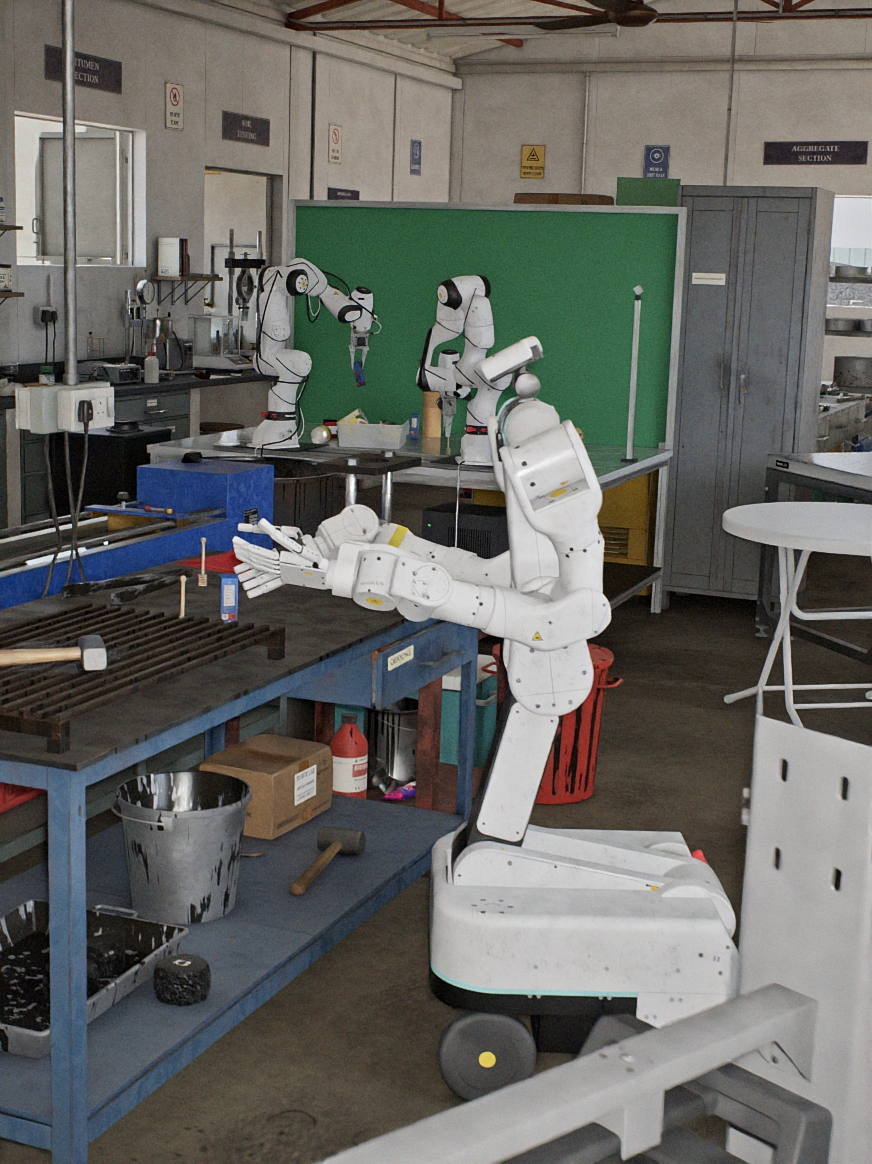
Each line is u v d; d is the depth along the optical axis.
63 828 2.533
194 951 3.289
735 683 6.436
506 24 10.270
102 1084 2.754
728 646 7.061
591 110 13.051
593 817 4.823
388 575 2.915
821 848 1.511
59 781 2.522
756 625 7.227
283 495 5.136
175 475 4.780
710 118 12.711
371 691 3.531
